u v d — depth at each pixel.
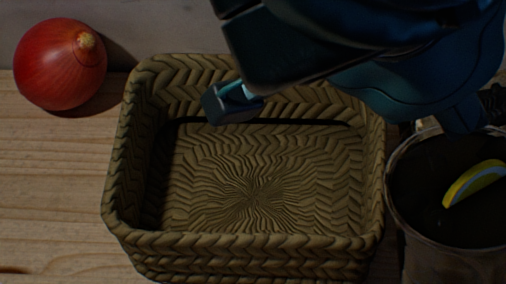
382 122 0.815
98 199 0.872
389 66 0.545
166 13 0.913
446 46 0.540
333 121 0.898
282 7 0.310
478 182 0.682
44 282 0.826
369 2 0.298
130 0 0.906
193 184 0.866
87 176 0.888
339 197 0.850
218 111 0.577
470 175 0.674
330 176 0.863
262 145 0.887
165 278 0.810
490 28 0.560
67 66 0.879
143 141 0.860
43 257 0.841
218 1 0.353
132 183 0.828
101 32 0.934
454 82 0.552
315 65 0.333
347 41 0.310
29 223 0.862
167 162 0.882
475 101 0.610
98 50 0.890
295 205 0.848
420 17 0.309
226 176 0.869
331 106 0.879
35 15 0.926
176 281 0.813
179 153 0.887
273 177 0.866
